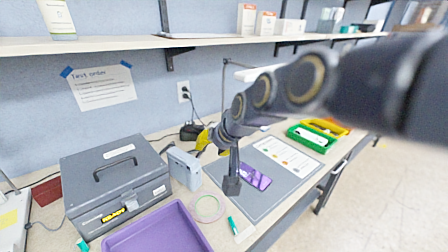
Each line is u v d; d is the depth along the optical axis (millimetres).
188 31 849
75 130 727
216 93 1120
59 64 617
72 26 457
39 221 496
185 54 887
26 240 464
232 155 274
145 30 736
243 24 853
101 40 490
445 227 1466
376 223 1480
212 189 629
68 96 668
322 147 793
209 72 1021
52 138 691
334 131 970
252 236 494
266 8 1089
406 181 1894
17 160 652
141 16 708
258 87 179
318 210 1491
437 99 67
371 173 1983
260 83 176
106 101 753
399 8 2716
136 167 522
